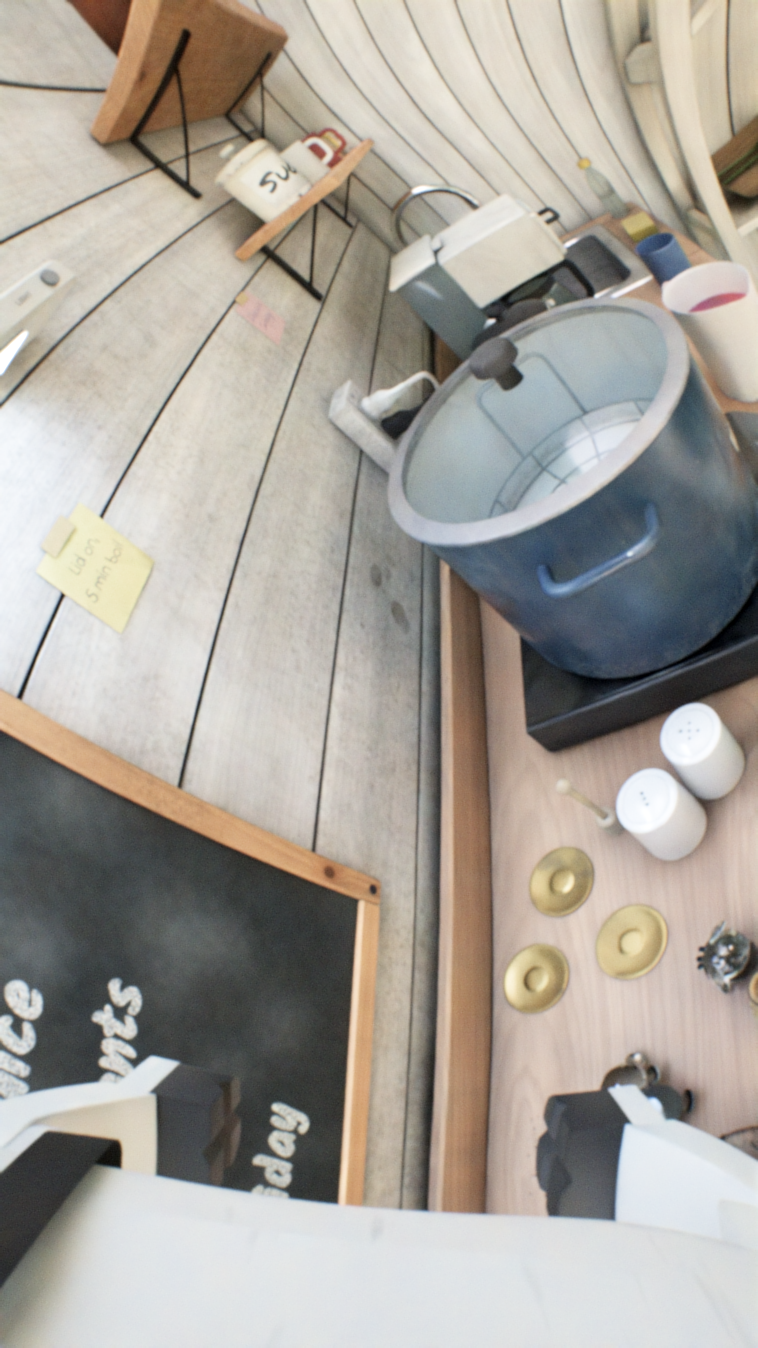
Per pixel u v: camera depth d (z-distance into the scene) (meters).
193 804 0.411
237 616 0.533
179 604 0.488
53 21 0.664
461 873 0.592
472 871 0.607
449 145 1.190
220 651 0.504
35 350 0.447
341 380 0.868
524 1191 0.405
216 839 0.416
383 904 0.530
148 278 0.608
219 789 0.450
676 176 1.144
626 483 0.405
